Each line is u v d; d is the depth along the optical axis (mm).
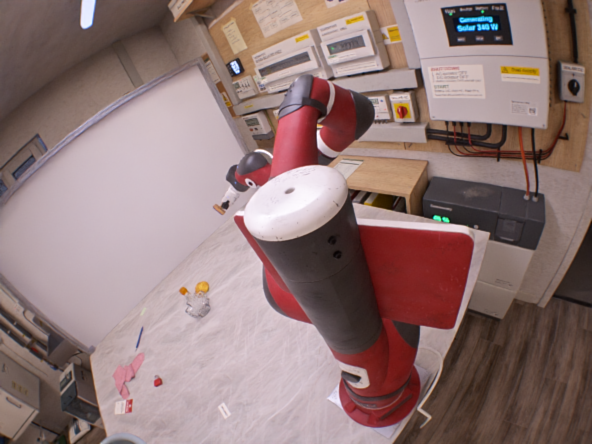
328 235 162
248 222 177
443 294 198
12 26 410
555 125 561
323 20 934
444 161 1060
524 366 866
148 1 1127
